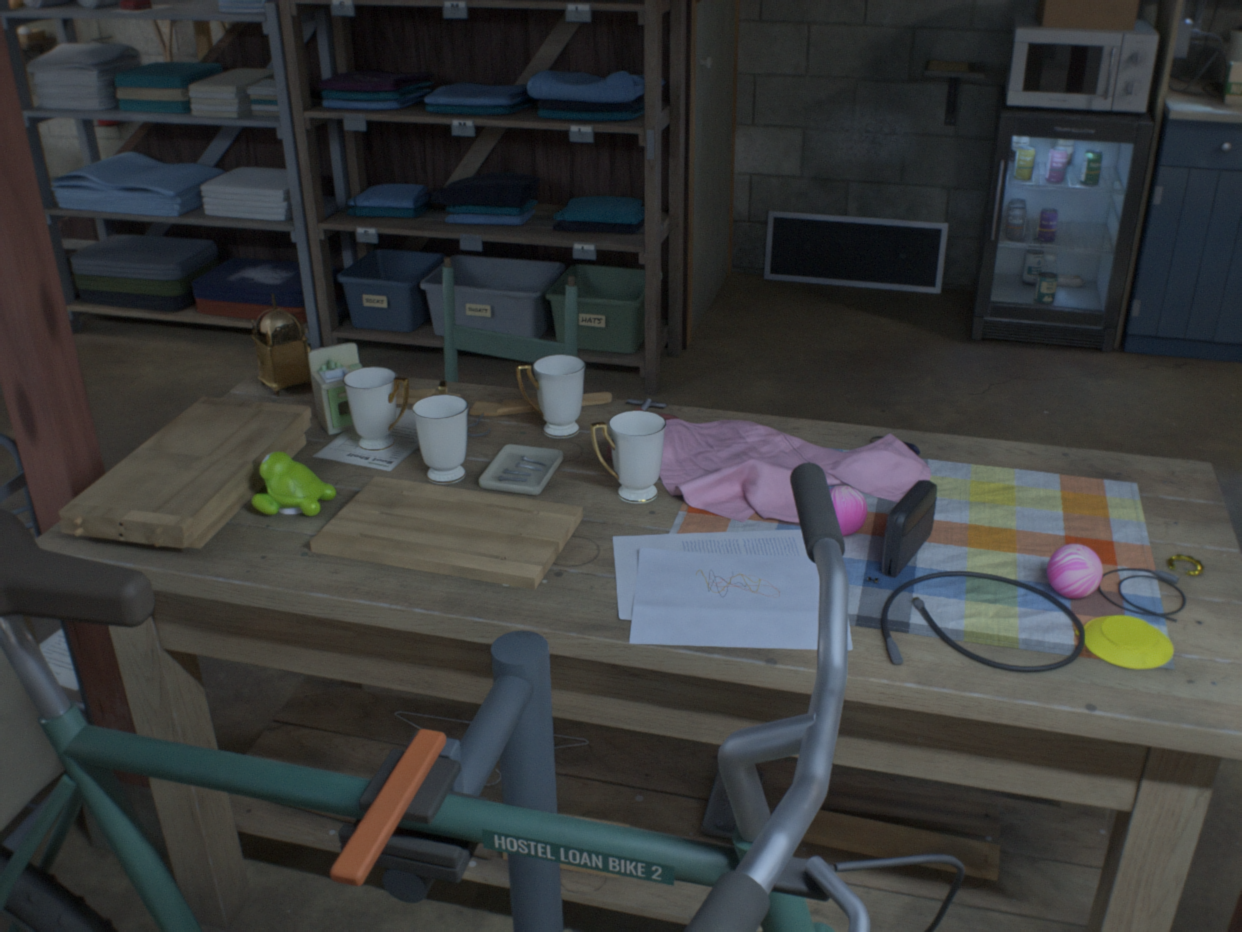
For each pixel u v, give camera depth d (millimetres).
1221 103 4046
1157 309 4299
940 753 1571
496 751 1085
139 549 1736
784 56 4790
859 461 1883
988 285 4403
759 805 849
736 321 4748
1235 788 2446
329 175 4542
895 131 4814
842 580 907
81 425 1994
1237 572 1662
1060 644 1520
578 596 1625
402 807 902
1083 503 1831
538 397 2021
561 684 1683
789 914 879
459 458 1888
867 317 4778
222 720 2662
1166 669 1474
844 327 4686
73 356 1955
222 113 4112
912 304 4903
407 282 4226
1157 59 4184
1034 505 1826
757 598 1614
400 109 3999
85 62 4208
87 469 2021
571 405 2009
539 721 1192
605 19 4015
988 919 1938
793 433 2048
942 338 4582
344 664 1773
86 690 2214
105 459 3762
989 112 4688
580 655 1564
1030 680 1458
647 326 4032
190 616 1811
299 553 1725
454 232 4062
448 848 924
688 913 1957
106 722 2241
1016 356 4426
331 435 2055
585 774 2246
